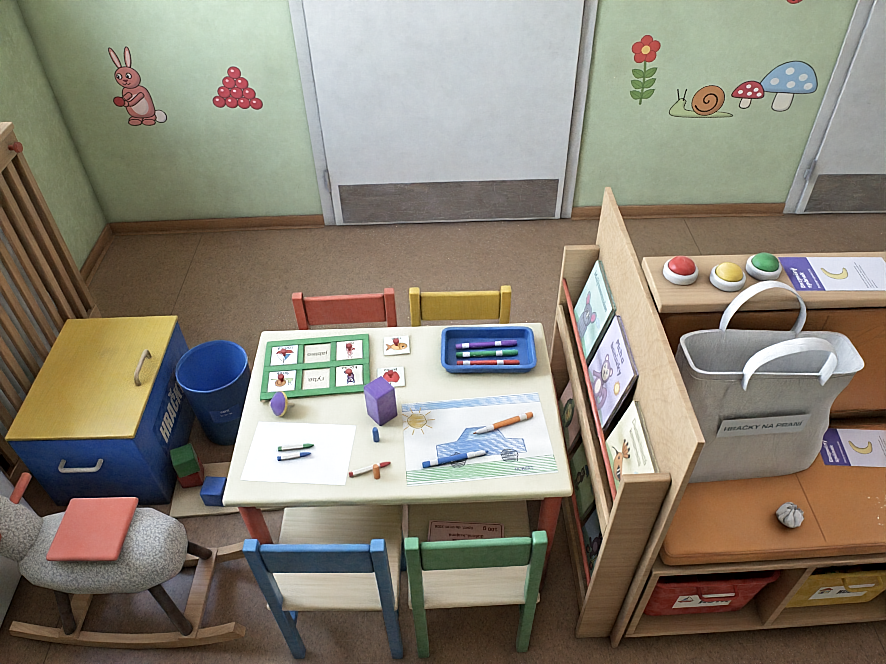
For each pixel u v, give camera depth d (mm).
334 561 1232
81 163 2571
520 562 1259
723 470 1349
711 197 2773
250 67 2342
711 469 1340
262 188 2686
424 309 1732
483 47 2292
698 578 1560
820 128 2547
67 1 2157
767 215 2806
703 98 2467
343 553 1211
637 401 1305
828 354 1251
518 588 1387
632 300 1328
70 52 2276
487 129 2508
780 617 1527
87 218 2612
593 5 2217
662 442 1169
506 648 1571
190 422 2044
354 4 2180
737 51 2345
